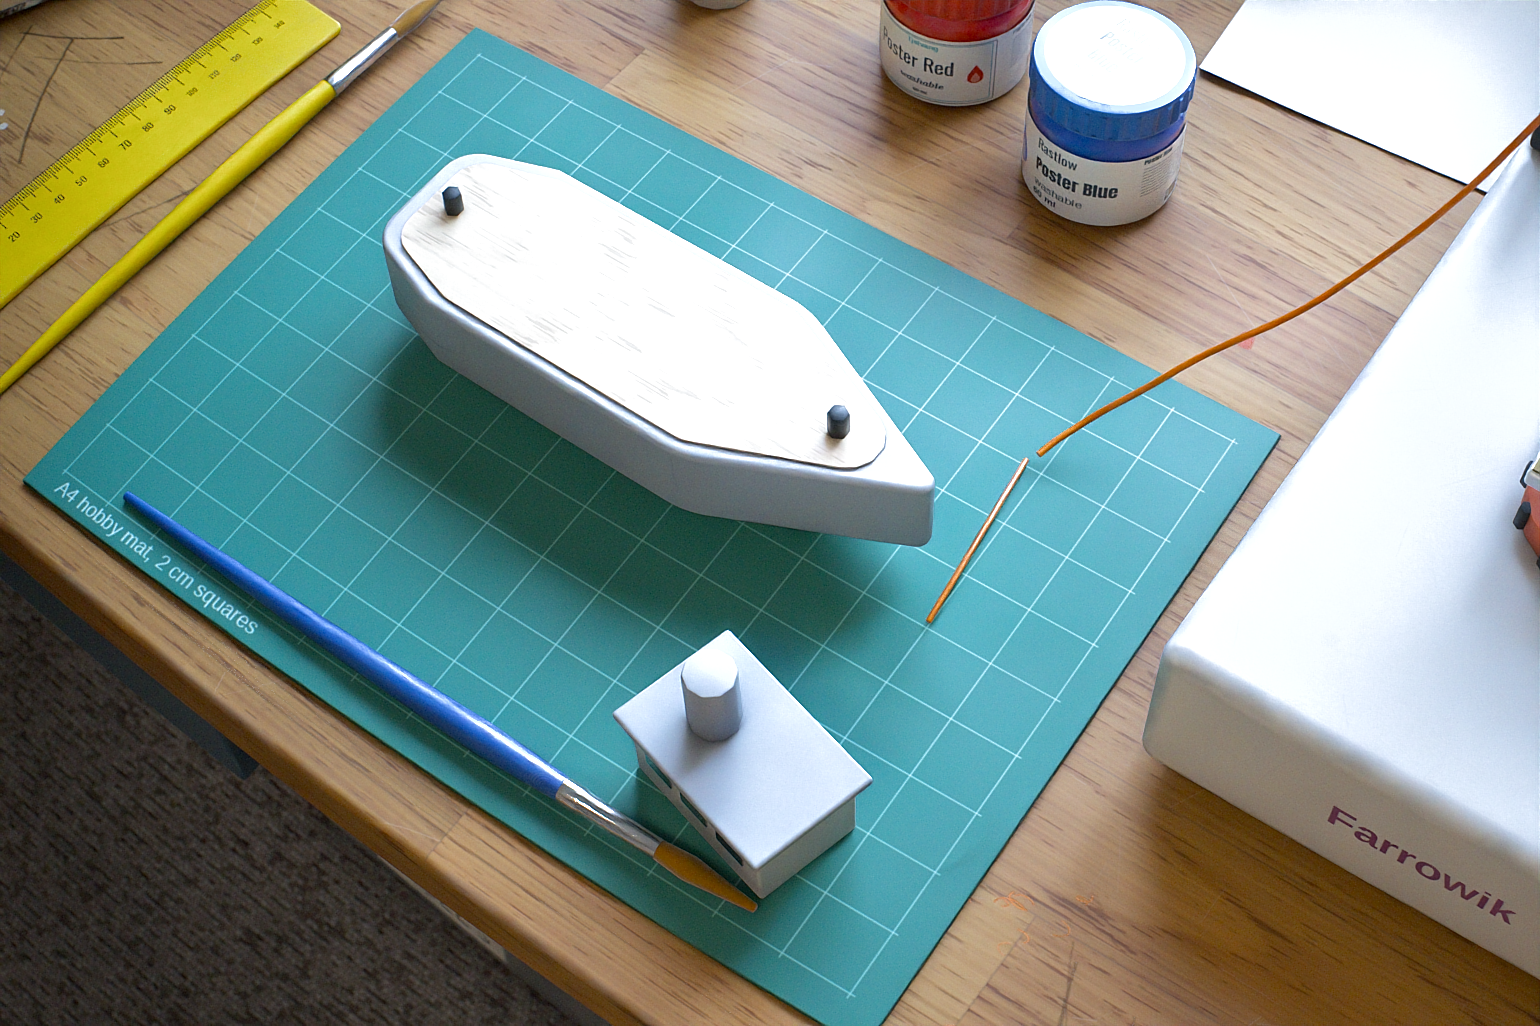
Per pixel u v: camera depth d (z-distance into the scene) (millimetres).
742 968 534
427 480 608
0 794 1343
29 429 606
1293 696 527
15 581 676
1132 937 552
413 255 603
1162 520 624
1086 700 588
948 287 665
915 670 589
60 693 1393
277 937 1313
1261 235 691
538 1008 1309
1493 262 613
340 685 567
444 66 701
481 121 688
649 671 580
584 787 550
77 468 597
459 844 547
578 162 681
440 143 681
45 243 643
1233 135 715
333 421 616
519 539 600
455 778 556
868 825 561
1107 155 657
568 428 599
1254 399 654
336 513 598
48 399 613
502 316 593
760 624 592
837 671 586
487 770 558
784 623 593
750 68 714
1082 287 672
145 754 1376
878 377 643
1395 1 760
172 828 1347
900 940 543
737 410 582
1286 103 724
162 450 604
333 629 570
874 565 606
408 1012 1296
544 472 613
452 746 561
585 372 585
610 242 612
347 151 676
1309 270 685
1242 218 694
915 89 704
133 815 1349
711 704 523
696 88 707
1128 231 687
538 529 602
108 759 1370
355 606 582
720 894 538
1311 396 656
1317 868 567
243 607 578
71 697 1393
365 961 1312
